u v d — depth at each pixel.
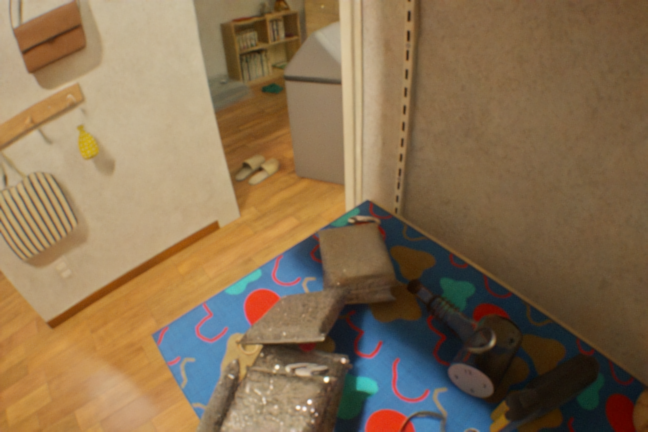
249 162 2.061
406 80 0.423
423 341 0.394
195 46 1.177
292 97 1.677
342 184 1.927
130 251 1.406
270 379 0.287
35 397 0.953
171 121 1.273
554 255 0.379
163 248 1.533
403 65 0.414
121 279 1.421
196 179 1.493
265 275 0.483
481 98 0.365
